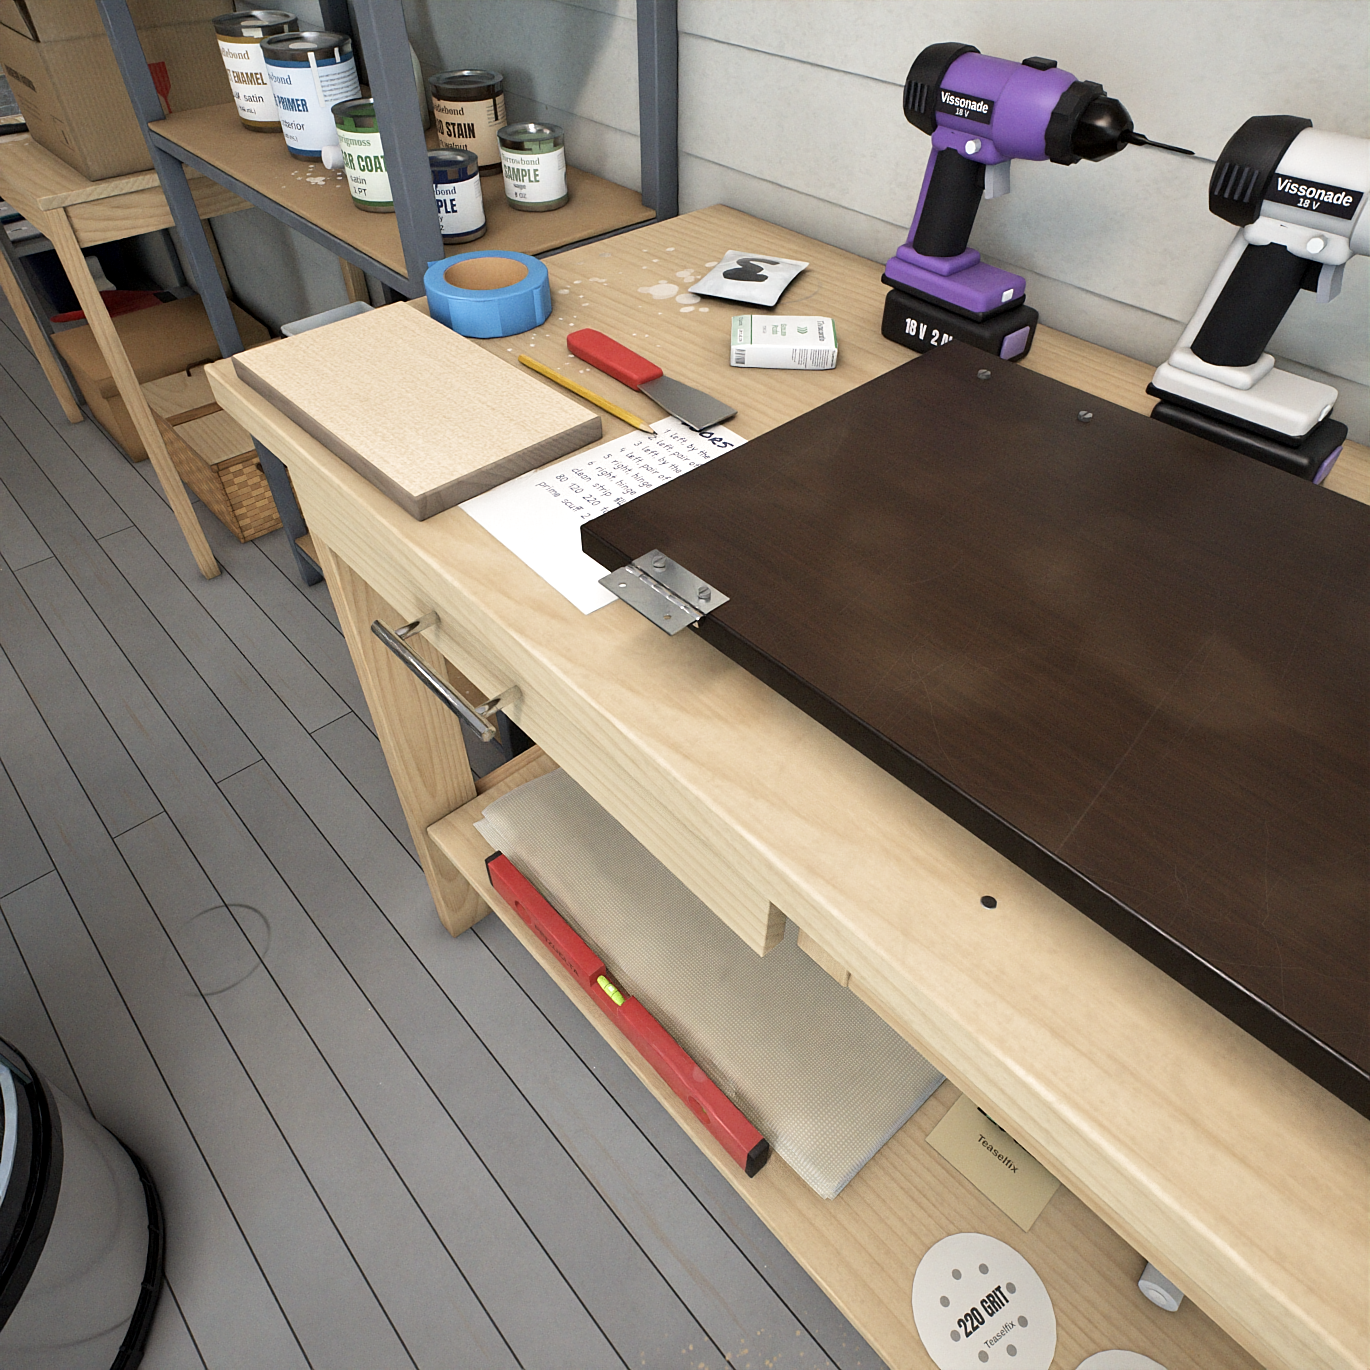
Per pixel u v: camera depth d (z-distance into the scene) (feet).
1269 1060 1.238
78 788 5.228
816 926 1.456
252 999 4.354
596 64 3.697
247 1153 3.879
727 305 2.898
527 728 2.199
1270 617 1.521
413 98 2.835
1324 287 1.920
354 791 5.220
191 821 5.071
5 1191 2.732
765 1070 3.156
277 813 5.111
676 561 1.620
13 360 8.836
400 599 2.463
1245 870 1.179
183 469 7.156
